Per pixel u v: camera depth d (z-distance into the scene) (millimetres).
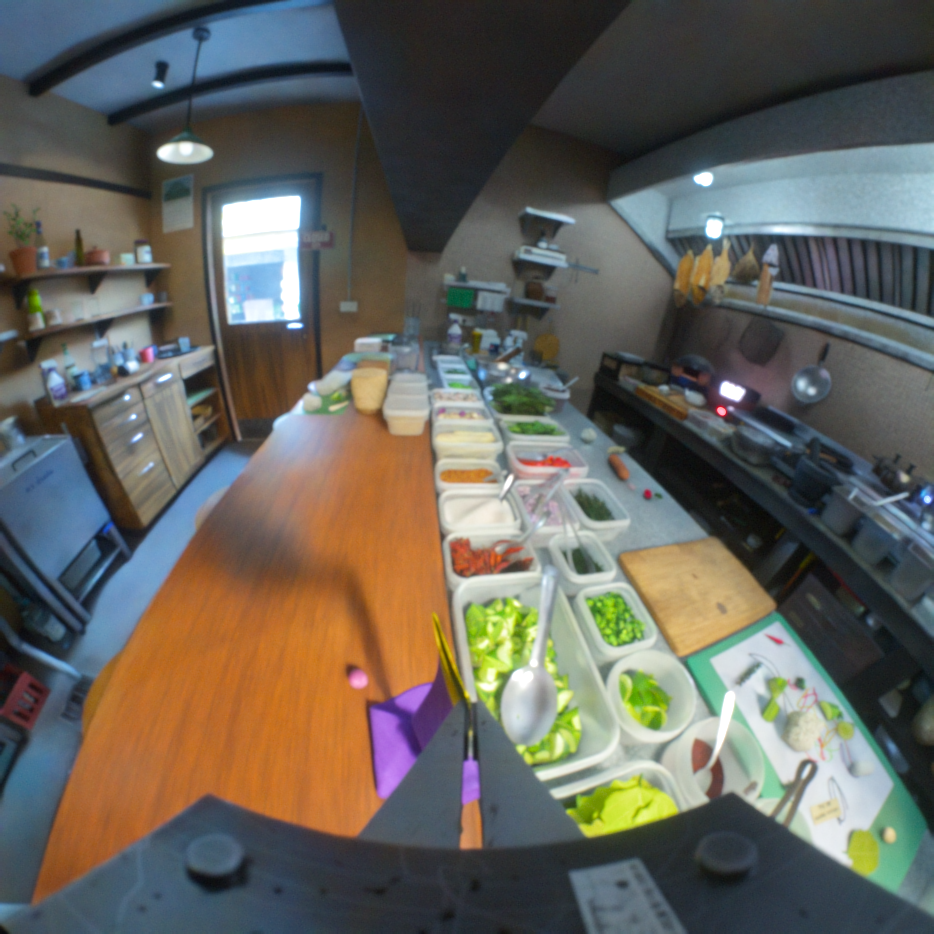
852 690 532
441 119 312
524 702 263
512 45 154
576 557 466
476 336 1786
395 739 201
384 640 295
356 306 2016
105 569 1011
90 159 572
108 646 721
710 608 395
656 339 2538
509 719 245
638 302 2328
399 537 434
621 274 2180
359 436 687
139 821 75
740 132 691
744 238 1358
